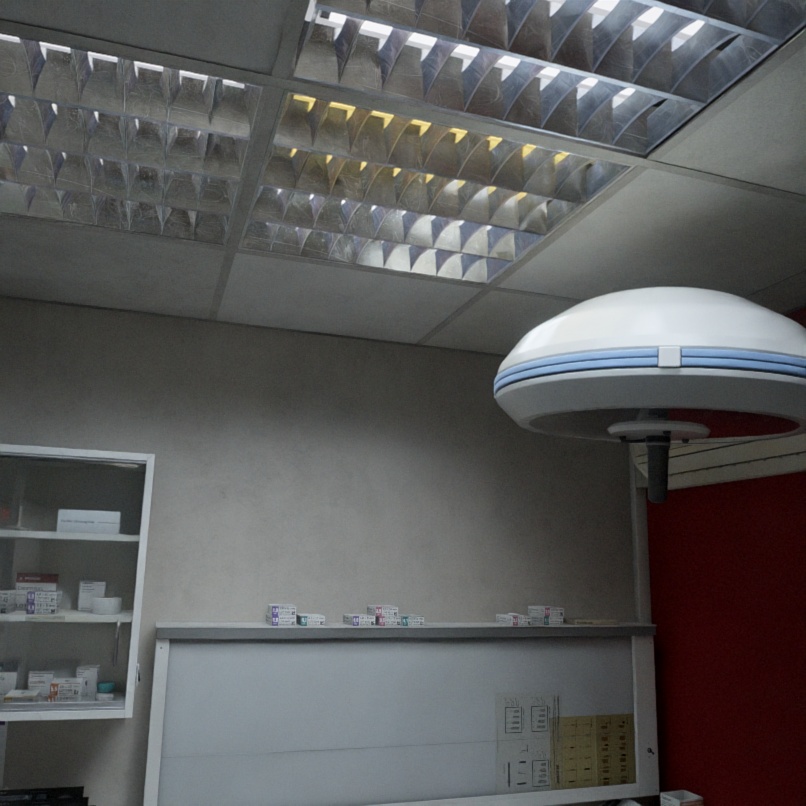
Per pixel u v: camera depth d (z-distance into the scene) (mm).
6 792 1881
